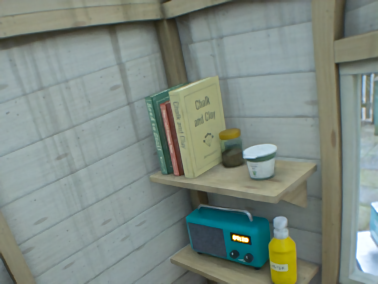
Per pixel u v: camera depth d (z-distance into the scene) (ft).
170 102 3.054
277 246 2.976
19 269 2.930
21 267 2.937
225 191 2.842
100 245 3.580
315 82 2.621
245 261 3.375
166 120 3.106
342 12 2.223
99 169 3.364
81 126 3.143
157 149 3.388
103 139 3.323
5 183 2.851
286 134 3.055
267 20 2.664
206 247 3.732
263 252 3.327
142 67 3.401
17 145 2.846
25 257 3.104
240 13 2.802
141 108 3.506
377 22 2.154
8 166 2.830
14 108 2.752
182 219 4.254
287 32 2.583
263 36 2.753
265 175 2.743
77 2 2.695
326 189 2.845
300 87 2.741
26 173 2.939
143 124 3.575
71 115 3.072
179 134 3.046
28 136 2.883
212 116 3.135
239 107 3.299
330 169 2.733
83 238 3.443
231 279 3.430
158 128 3.242
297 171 2.752
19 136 2.837
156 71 3.519
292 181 2.625
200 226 3.631
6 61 2.627
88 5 2.758
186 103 2.907
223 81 3.279
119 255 3.783
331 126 2.556
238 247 3.417
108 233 3.613
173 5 3.087
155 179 3.498
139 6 3.047
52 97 2.921
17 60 2.677
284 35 2.615
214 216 3.577
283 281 3.103
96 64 3.107
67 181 3.182
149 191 3.831
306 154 3.007
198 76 3.488
